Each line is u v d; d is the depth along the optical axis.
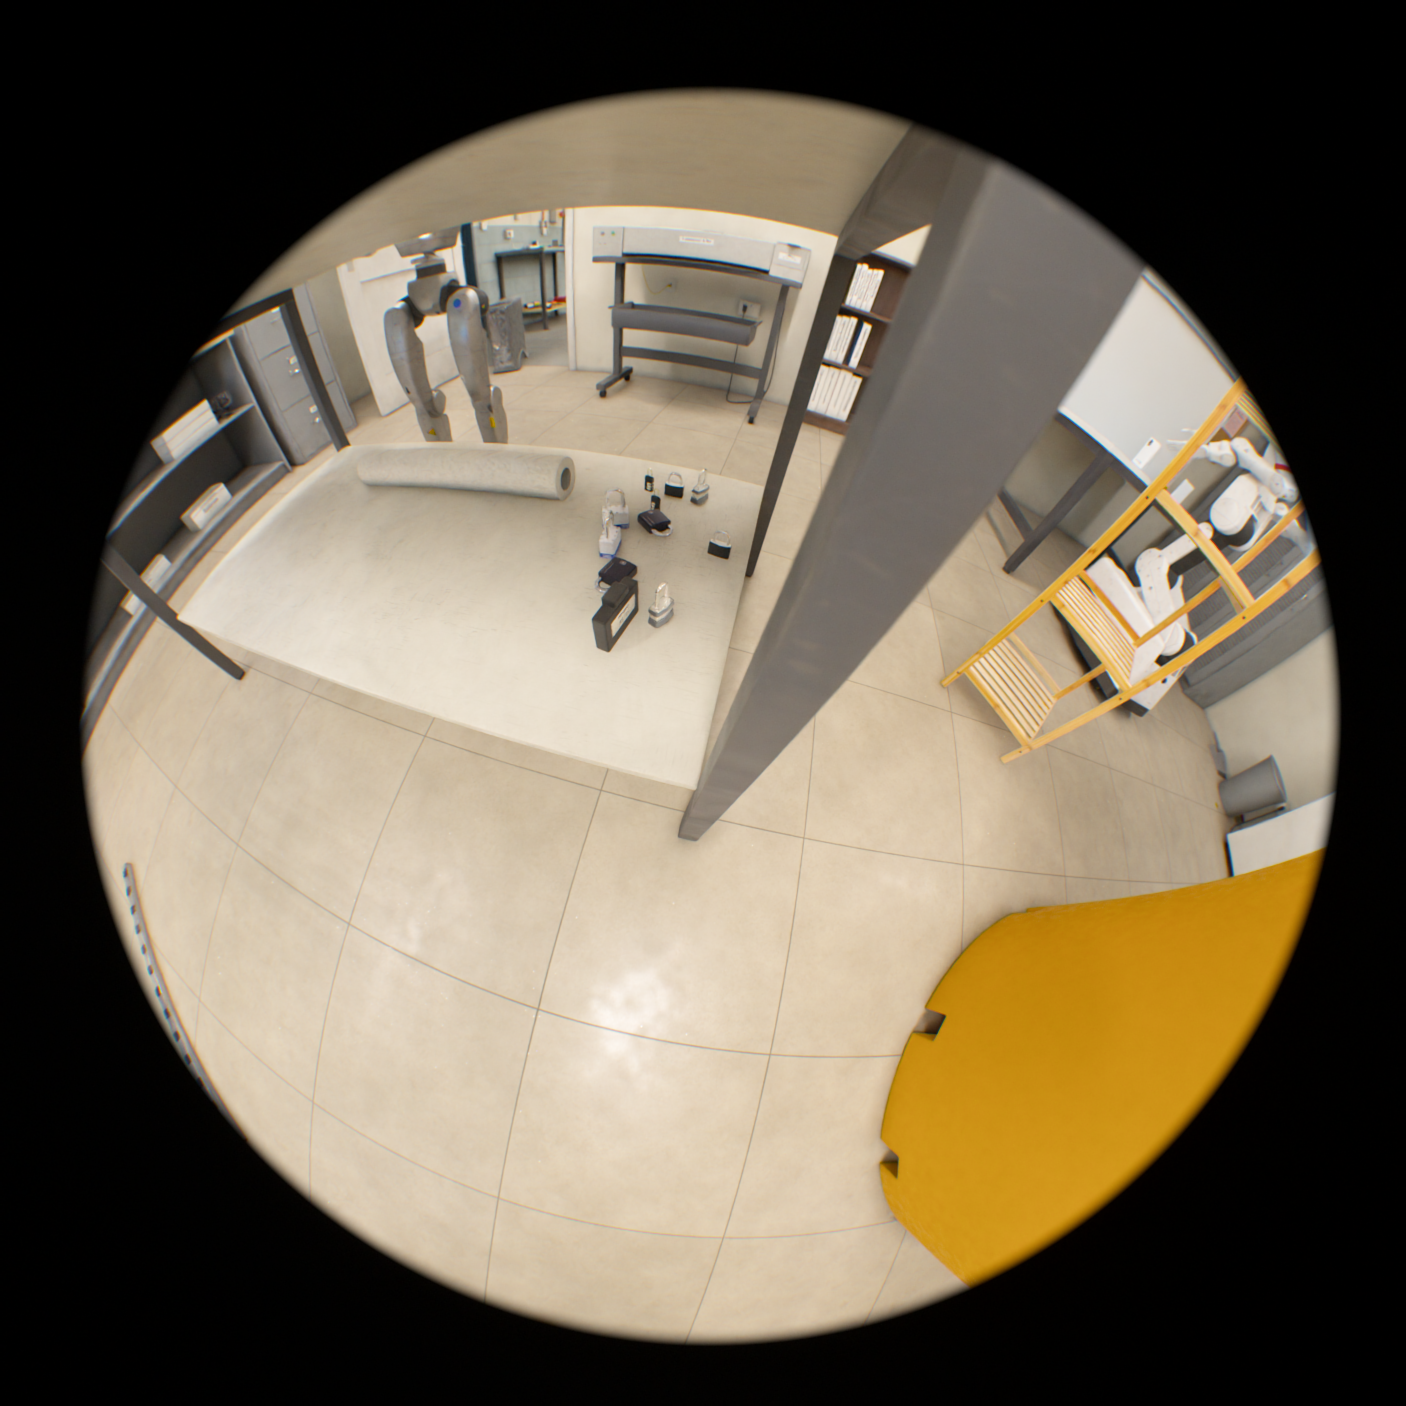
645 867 0.687
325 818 0.594
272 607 0.482
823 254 1.133
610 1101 0.473
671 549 0.673
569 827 0.698
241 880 0.468
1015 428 0.060
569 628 0.555
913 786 0.856
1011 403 0.056
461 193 0.152
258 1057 0.300
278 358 0.713
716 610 0.615
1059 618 1.404
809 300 1.383
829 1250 0.322
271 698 0.674
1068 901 0.760
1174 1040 0.163
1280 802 0.803
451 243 0.425
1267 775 0.826
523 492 0.671
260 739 0.621
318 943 0.477
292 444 1.069
